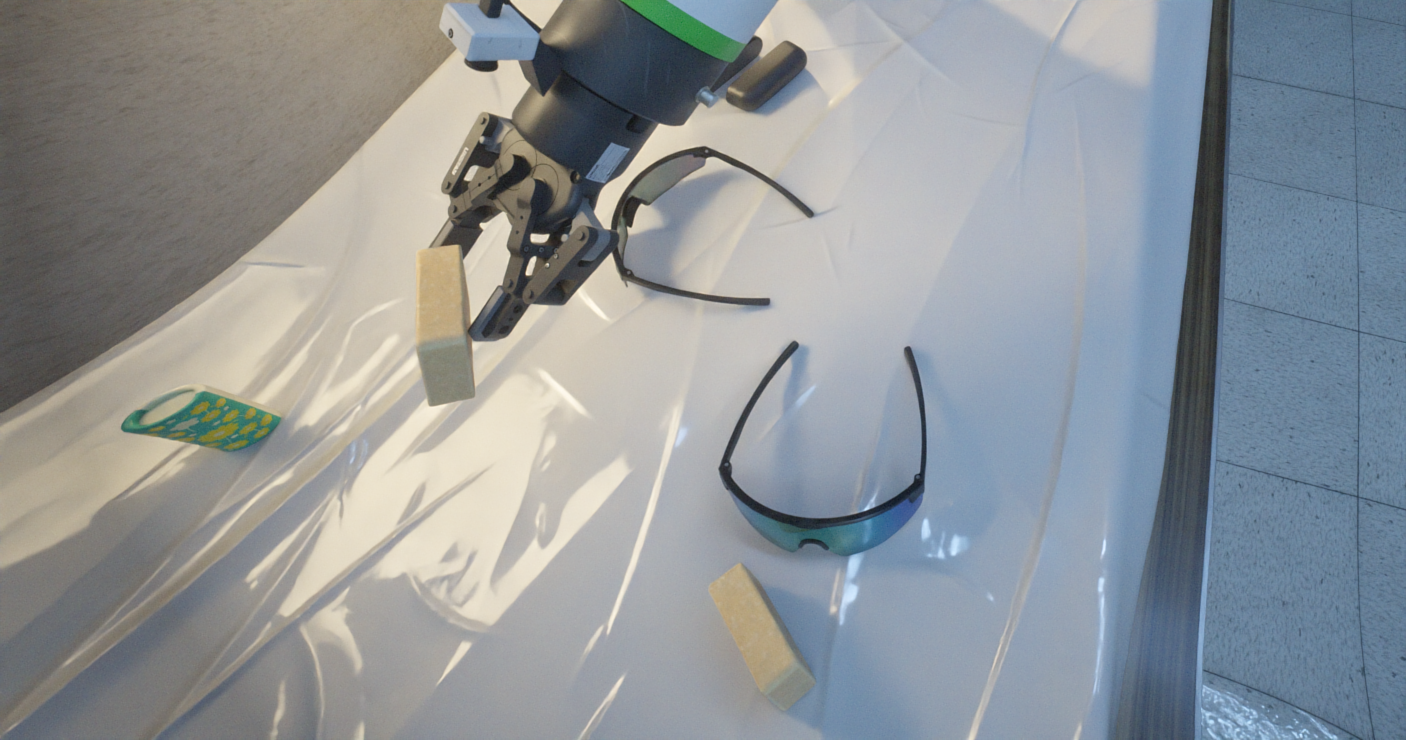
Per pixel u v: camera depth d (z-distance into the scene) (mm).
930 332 677
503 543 565
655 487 592
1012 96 863
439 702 512
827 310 692
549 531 570
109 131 990
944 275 713
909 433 620
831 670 512
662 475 598
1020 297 698
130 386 650
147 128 1011
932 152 811
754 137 826
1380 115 1829
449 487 591
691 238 743
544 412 630
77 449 628
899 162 802
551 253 490
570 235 464
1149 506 613
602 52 451
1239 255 1580
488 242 739
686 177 791
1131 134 802
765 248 735
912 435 619
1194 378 959
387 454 608
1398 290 1522
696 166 785
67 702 546
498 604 540
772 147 817
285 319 684
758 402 638
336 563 565
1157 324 692
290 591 558
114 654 554
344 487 595
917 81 878
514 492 588
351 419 627
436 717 508
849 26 941
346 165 786
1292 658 1119
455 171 512
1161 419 658
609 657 519
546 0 978
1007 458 606
